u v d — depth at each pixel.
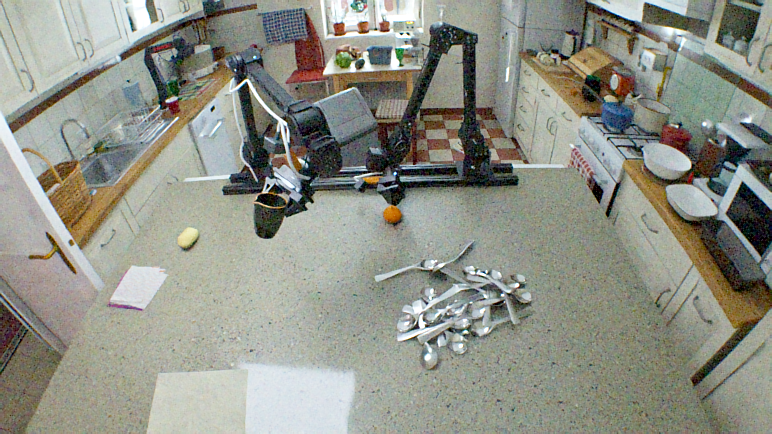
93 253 1.354
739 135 1.051
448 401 0.783
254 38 3.362
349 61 2.971
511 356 0.858
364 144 2.366
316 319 0.978
